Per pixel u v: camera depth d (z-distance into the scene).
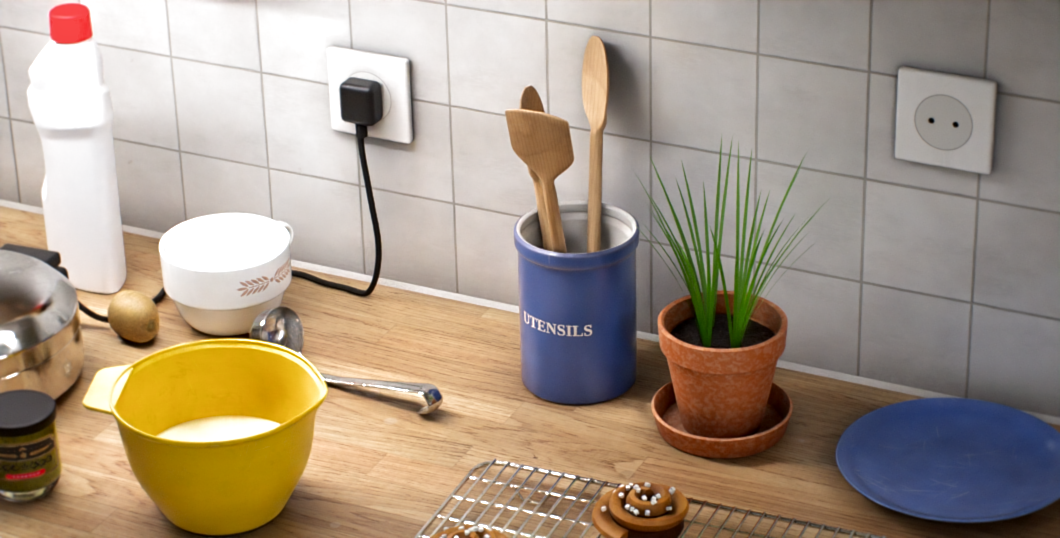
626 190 2.465
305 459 2.228
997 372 2.377
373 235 2.614
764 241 2.424
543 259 2.353
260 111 2.609
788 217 2.402
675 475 2.308
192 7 2.591
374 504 2.278
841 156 2.353
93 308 2.600
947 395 2.409
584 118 2.451
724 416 2.326
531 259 2.363
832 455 2.332
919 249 2.358
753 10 2.329
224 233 2.592
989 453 2.317
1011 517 2.201
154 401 2.285
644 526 2.153
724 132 2.393
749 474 2.307
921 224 2.347
